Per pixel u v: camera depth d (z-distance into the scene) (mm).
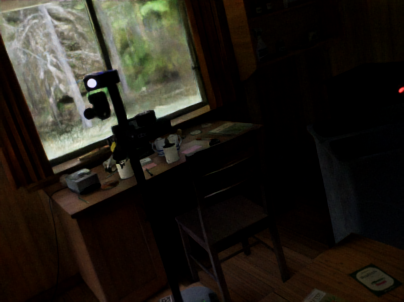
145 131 1608
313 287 1143
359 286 1102
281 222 2928
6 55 2314
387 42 3396
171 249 2950
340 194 1762
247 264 2559
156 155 2664
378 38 3449
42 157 2509
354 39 3639
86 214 2144
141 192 1685
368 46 3552
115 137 1929
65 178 2396
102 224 2209
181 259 2795
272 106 3615
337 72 3921
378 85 2801
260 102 3532
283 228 2849
